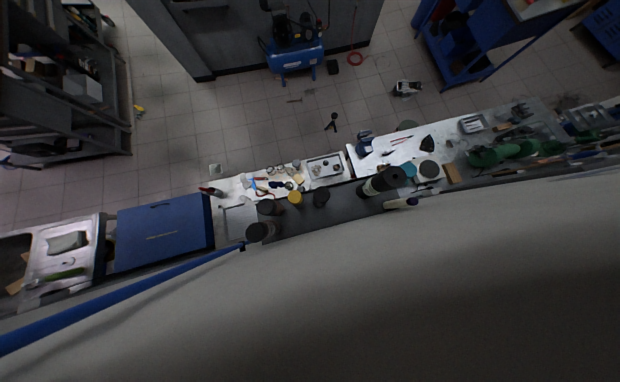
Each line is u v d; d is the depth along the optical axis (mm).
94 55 2518
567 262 103
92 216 1297
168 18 1928
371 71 2739
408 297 96
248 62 2588
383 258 165
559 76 2679
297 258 260
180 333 131
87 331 219
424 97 2619
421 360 62
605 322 67
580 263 100
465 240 164
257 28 2219
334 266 177
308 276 168
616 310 71
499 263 113
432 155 1336
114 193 2226
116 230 1241
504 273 101
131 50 2771
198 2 1755
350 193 697
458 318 76
